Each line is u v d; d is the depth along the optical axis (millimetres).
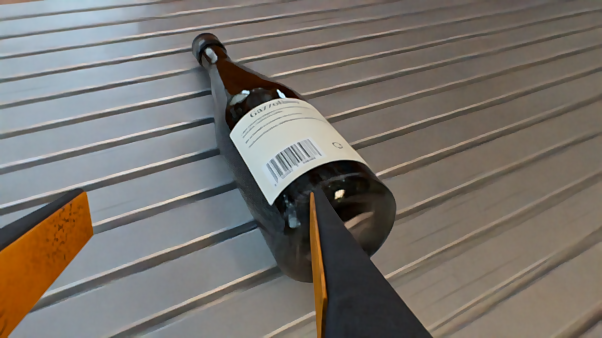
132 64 447
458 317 294
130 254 286
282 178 240
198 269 284
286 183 237
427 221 337
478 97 478
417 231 329
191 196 332
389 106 461
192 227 308
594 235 364
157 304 263
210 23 530
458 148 418
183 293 271
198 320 259
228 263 290
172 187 332
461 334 272
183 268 283
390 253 311
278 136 262
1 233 125
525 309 291
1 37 459
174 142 369
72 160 341
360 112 442
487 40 587
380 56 530
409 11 628
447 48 556
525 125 465
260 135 270
